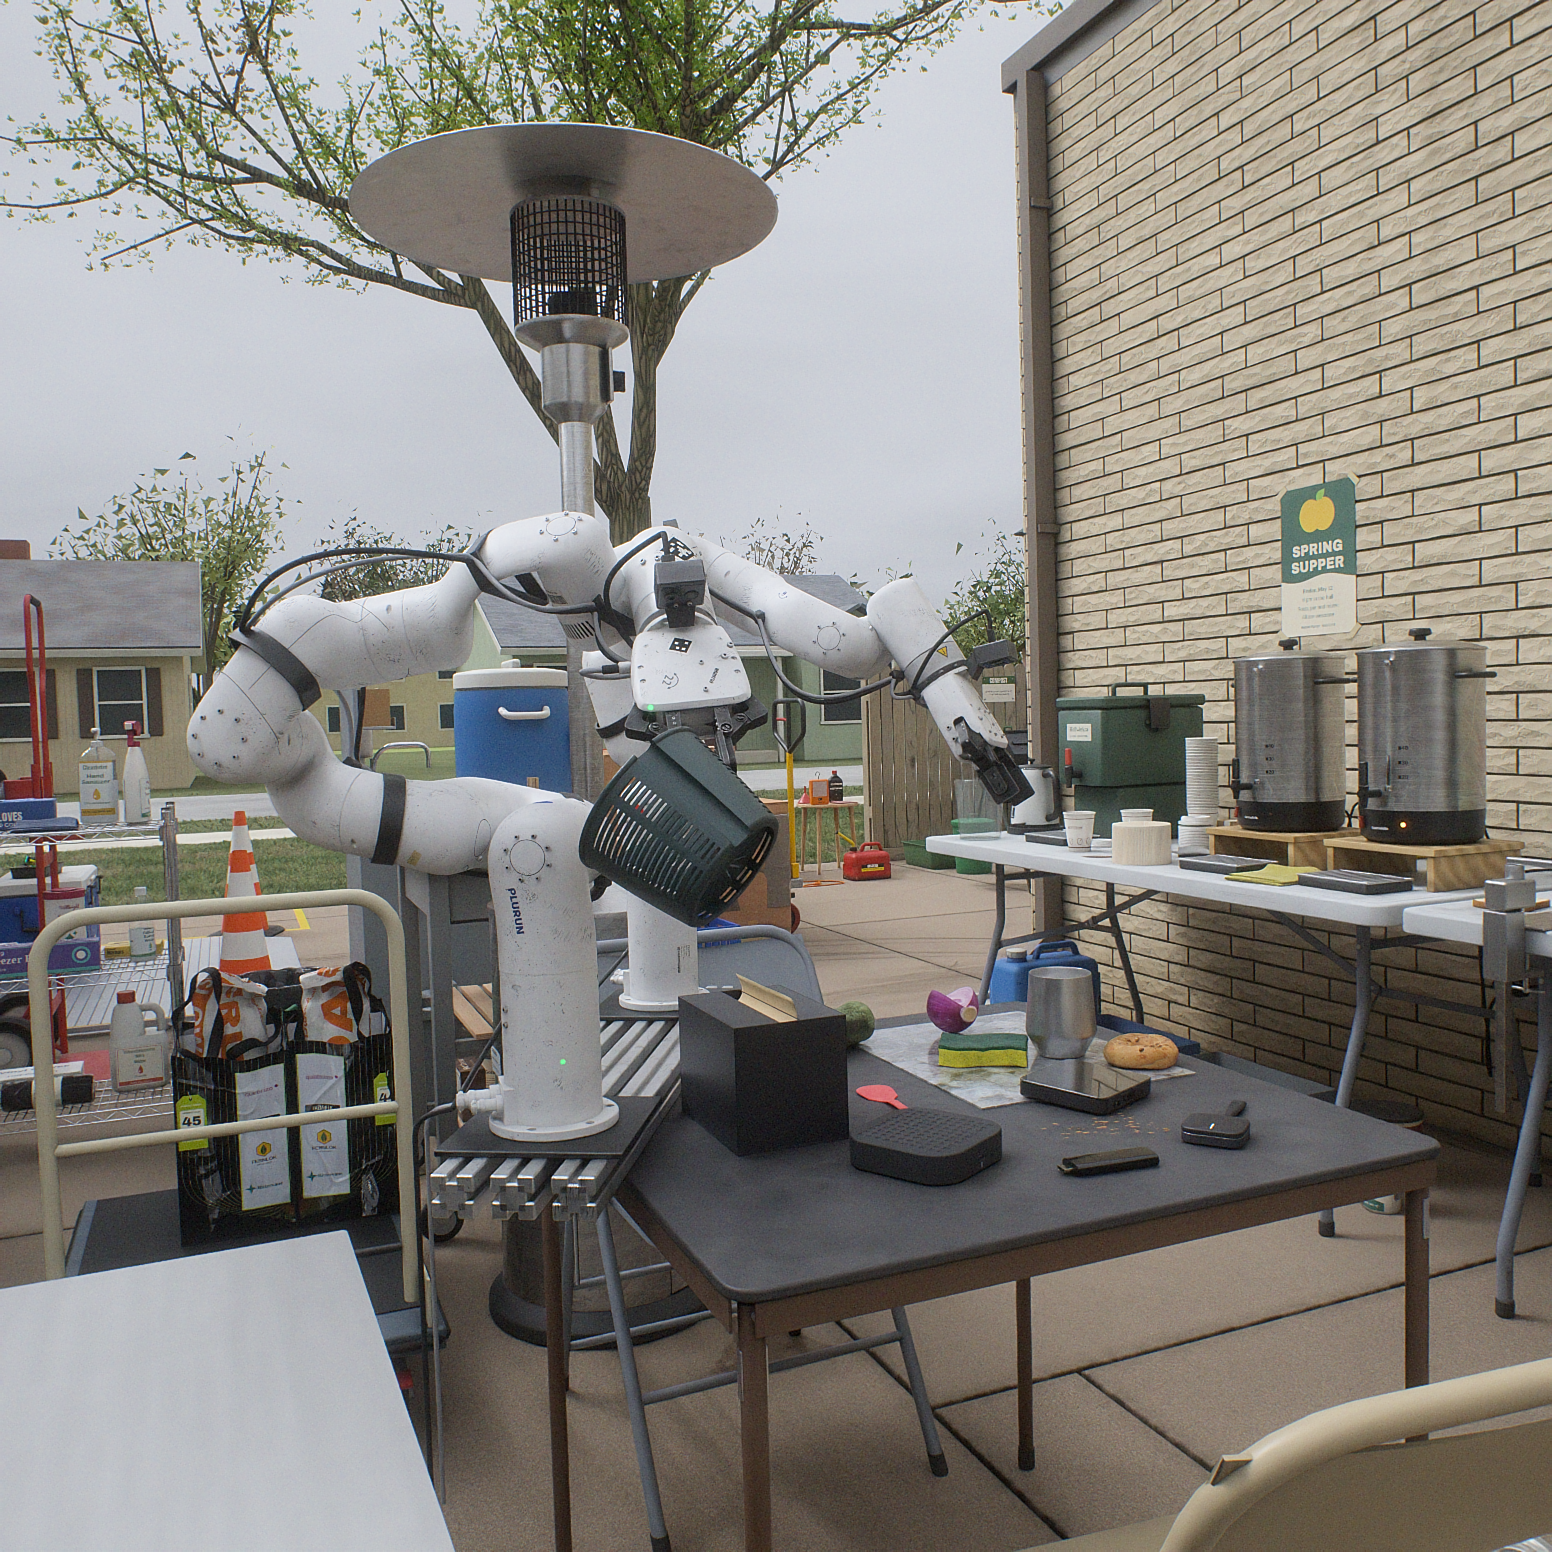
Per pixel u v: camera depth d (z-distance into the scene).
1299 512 3.853
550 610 1.199
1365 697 2.886
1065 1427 2.099
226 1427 0.444
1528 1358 2.266
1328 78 3.677
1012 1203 1.171
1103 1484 1.941
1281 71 3.836
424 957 3.949
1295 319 3.842
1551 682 3.145
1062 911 5.053
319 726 1.335
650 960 1.785
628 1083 1.448
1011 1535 1.827
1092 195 4.678
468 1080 1.328
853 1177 1.250
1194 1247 2.781
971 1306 2.539
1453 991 3.440
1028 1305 1.974
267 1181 2.468
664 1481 1.984
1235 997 4.196
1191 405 4.258
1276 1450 0.674
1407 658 2.793
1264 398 3.962
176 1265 0.581
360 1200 2.535
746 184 2.420
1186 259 4.247
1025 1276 1.108
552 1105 1.249
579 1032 1.258
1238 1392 2.188
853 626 1.599
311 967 3.994
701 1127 1.416
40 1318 0.531
